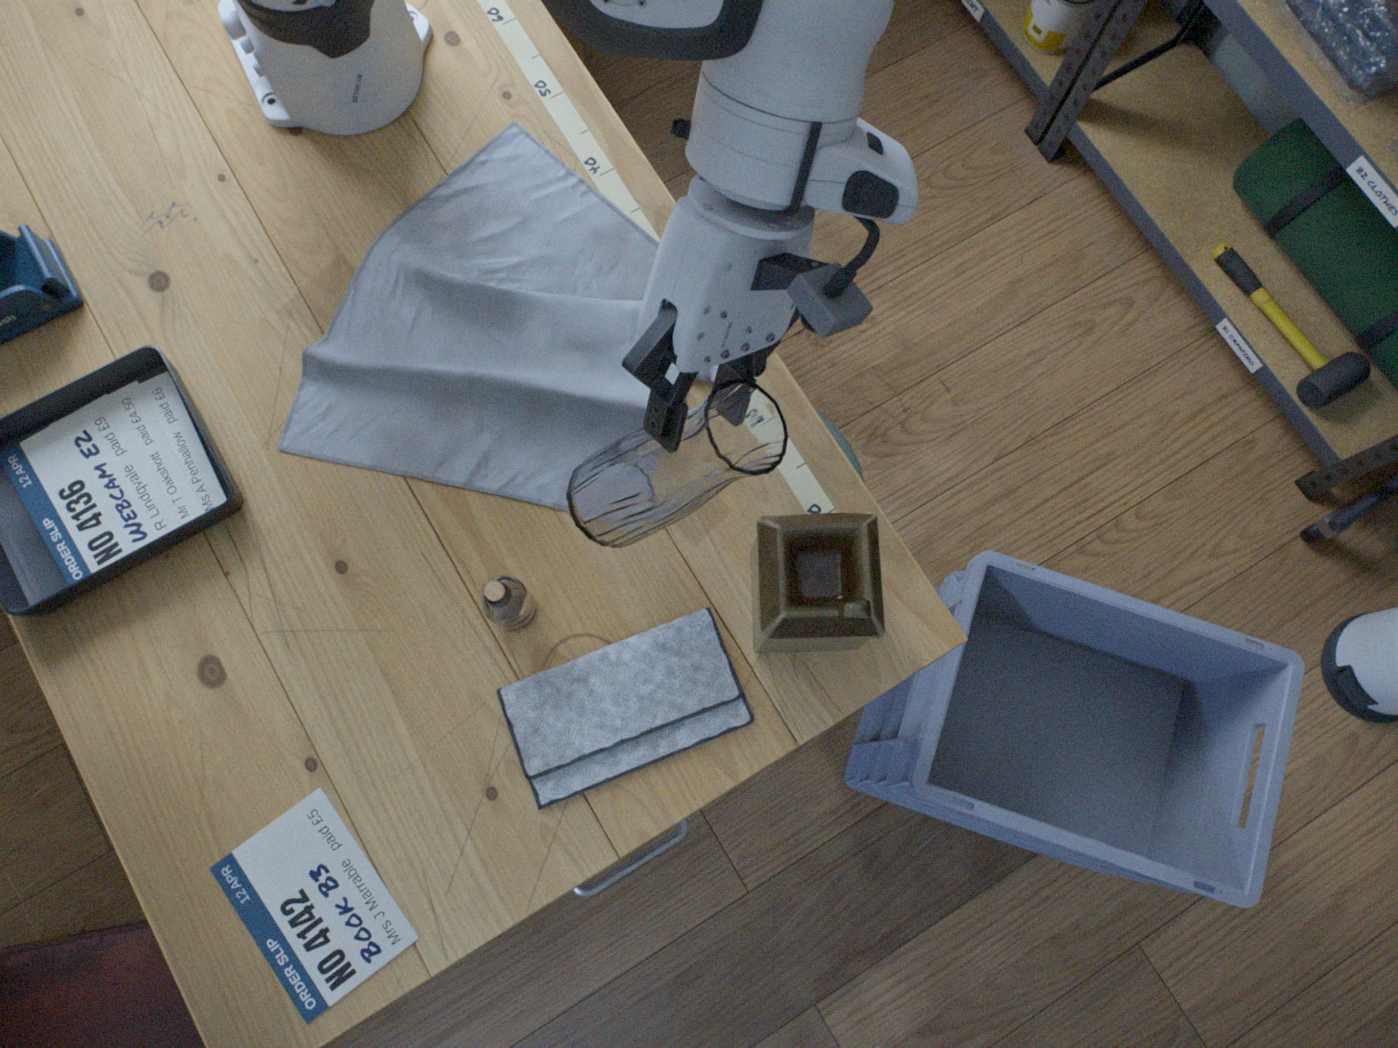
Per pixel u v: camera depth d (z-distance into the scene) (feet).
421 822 2.602
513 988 4.785
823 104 1.584
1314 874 4.992
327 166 3.049
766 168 1.645
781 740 2.674
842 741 5.094
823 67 1.546
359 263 2.975
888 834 4.991
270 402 2.865
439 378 2.816
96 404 2.822
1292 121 5.466
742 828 4.982
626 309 2.925
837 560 2.433
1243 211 5.425
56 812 4.927
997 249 5.775
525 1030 4.743
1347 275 4.945
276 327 2.920
